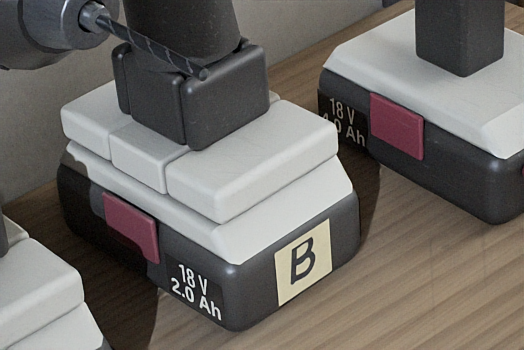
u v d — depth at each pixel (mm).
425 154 632
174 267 581
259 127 581
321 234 583
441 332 572
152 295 604
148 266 598
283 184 569
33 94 657
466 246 615
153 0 547
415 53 652
